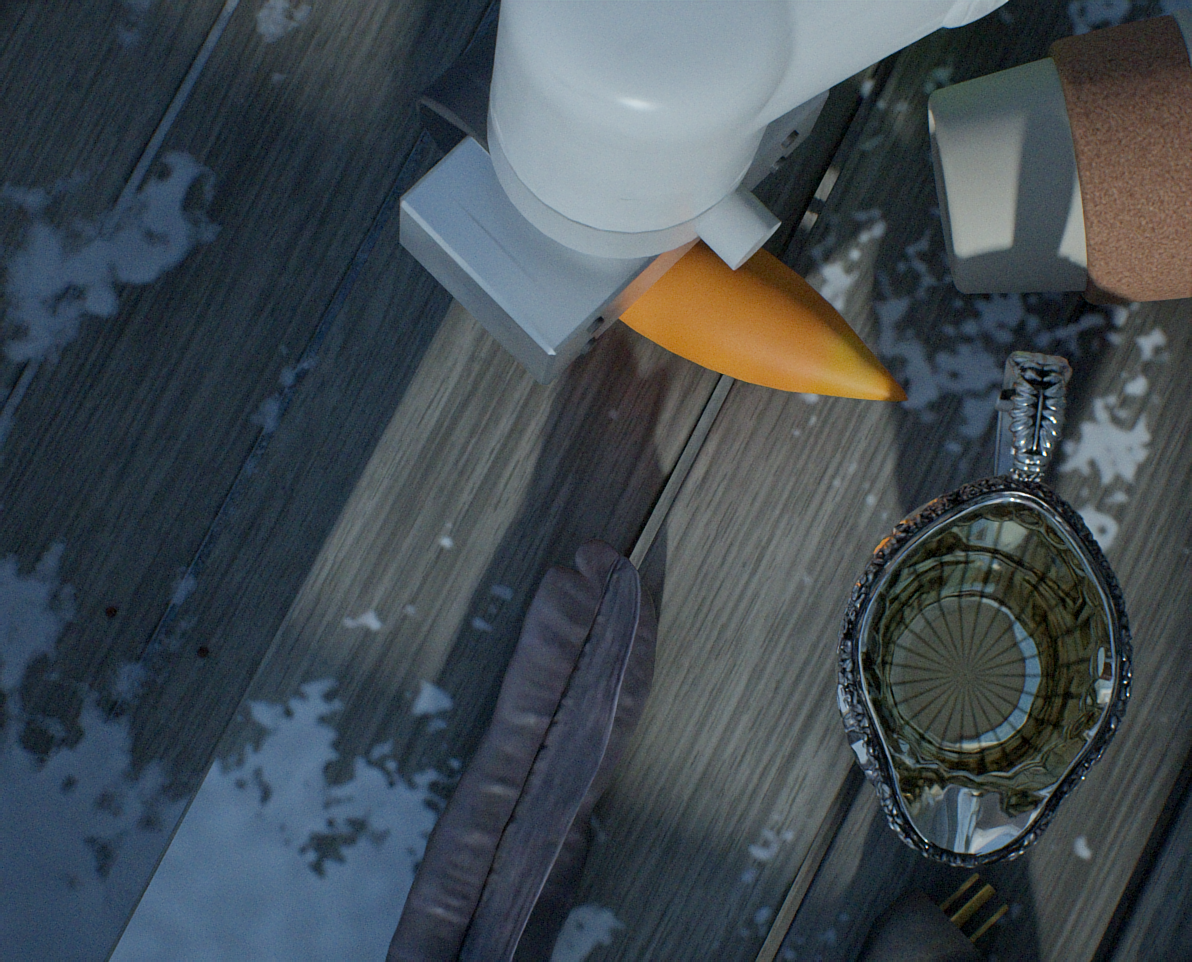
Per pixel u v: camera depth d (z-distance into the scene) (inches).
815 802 37.36
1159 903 37.11
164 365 69.70
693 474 38.09
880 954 36.11
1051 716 35.90
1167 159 35.31
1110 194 35.46
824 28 29.30
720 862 37.24
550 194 32.20
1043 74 36.25
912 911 36.14
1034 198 35.77
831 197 38.71
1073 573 35.86
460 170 34.44
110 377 69.66
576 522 37.98
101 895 67.58
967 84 36.67
